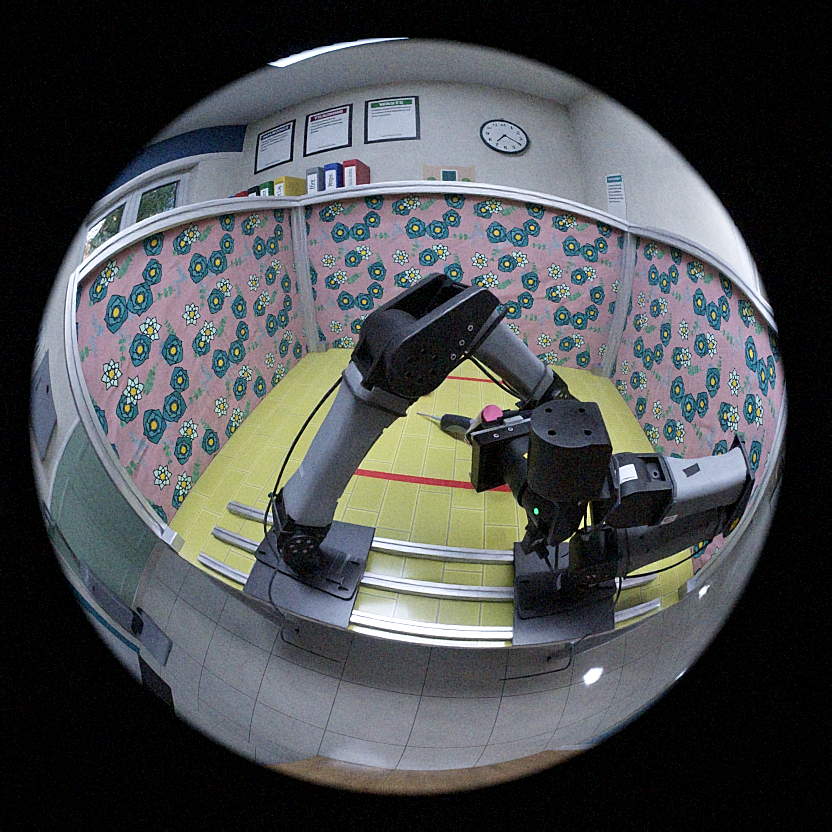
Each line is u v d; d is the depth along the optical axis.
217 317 0.591
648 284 0.602
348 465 0.297
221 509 0.515
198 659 0.652
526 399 0.377
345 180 1.095
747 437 0.193
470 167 1.159
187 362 0.517
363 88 0.757
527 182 1.142
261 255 0.702
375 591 0.405
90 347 0.219
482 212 0.735
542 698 0.613
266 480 0.589
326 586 0.376
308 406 0.813
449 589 0.391
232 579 0.387
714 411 0.346
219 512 0.509
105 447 0.268
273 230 0.719
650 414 0.654
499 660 0.837
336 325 1.069
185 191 0.890
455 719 0.606
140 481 0.385
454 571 0.431
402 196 0.741
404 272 0.907
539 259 0.789
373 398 0.259
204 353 0.570
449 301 0.233
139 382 0.380
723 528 0.140
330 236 0.855
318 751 0.351
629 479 0.202
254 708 0.520
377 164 1.225
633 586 0.336
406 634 0.345
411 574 0.430
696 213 0.196
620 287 0.747
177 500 0.497
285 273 0.853
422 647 0.923
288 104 0.778
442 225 0.787
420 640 0.336
